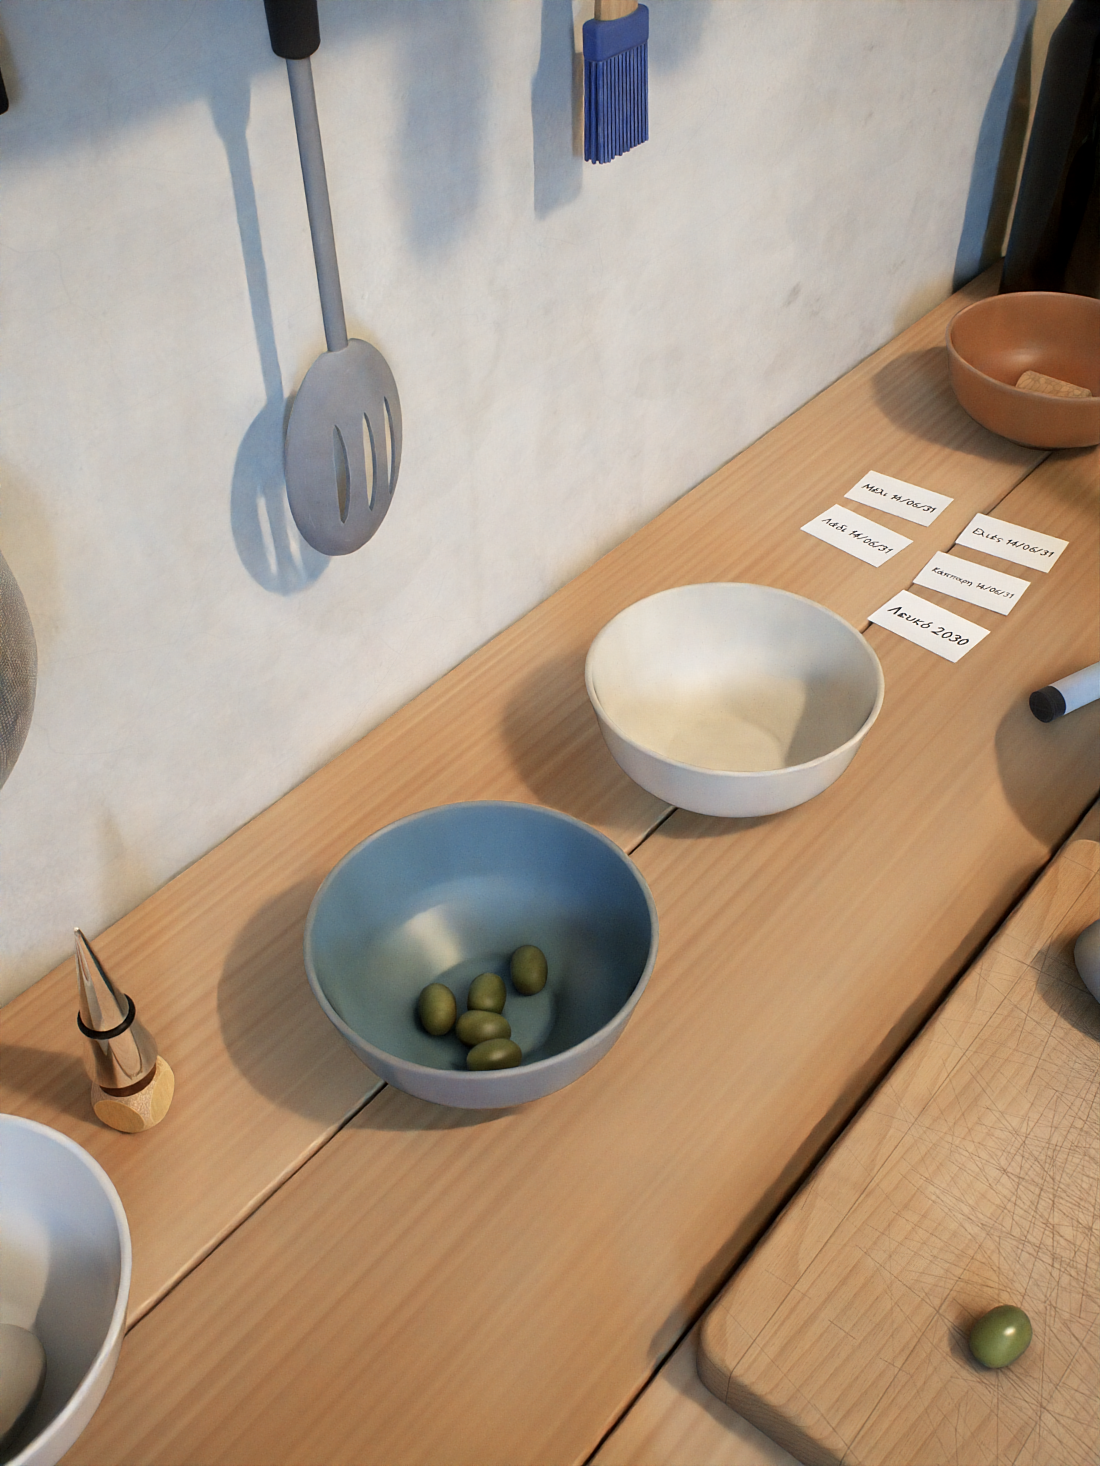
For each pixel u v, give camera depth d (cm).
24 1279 52.3
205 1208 55.4
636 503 87.4
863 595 82.8
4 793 58.2
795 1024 61.2
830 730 71.7
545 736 74.5
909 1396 47.3
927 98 94.3
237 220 55.0
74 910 64.2
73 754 60.2
